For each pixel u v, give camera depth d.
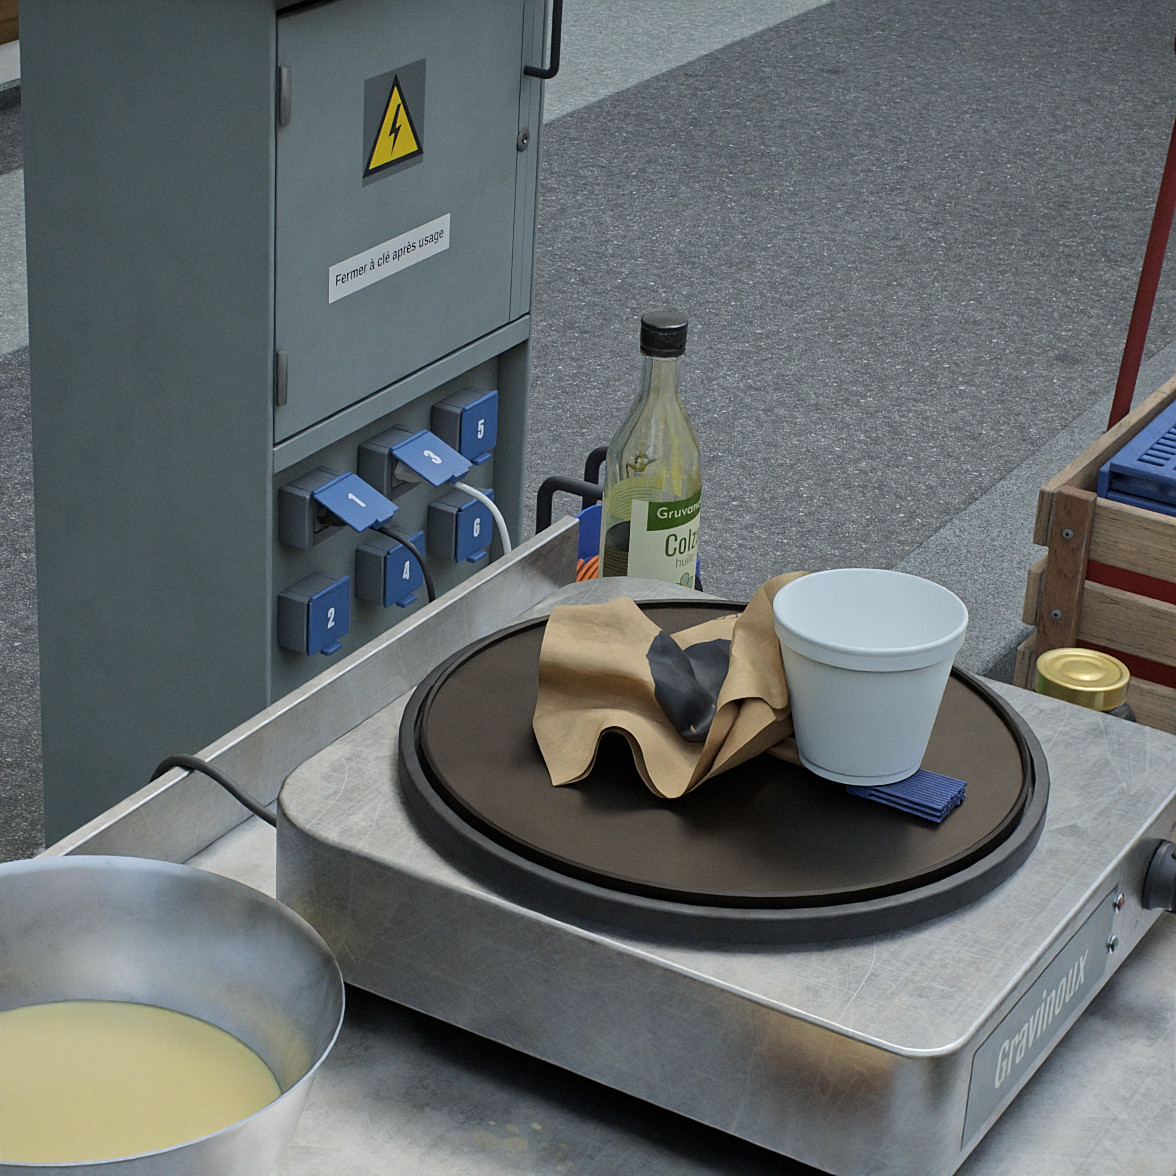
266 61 2.426
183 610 2.706
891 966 1.471
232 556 2.649
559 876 1.502
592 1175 1.468
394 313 2.704
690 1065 1.476
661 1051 1.483
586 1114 1.514
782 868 1.517
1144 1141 1.519
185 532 2.669
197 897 1.475
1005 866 1.546
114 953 1.488
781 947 1.481
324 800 1.591
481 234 2.806
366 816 1.578
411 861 1.538
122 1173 1.268
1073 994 1.566
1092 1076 1.570
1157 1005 1.637
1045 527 3.049
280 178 2.481
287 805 1.584
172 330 2.588
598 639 1.632
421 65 2.629
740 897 1.484
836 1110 1.436
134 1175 1.272
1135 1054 1.592
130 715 2.793
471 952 1.527
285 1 2.446
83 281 2.623
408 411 2.846
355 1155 1.472
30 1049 1.449
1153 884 1.635
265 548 2.624
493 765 1.600
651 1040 1.483
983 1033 1.435
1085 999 1.593
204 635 2.703
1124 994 1.645
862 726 1.554
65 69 2.544
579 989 1.497
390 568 2.822
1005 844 1.557
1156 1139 1.522
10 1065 1.436
